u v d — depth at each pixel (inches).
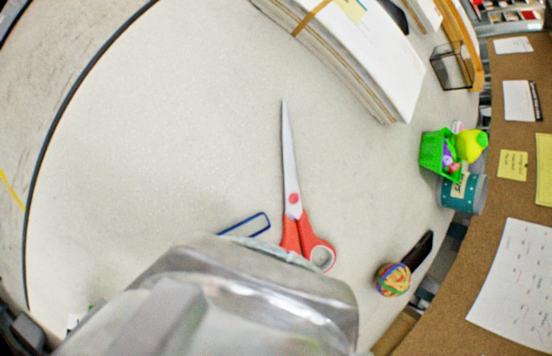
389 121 8.90
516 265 7.27
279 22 6.78
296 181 7.69
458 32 11.88
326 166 8.52
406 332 12.56
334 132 8.50
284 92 7.38
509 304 5.97
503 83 14.61
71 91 3.94
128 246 5.57
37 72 15.39
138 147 5.51
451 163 10.88
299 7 5.58
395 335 13.12
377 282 10.15
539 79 8.59
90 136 4.64
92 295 4.72
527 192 8.94
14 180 14.95
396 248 11.68
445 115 13.14
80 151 4.50
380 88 7.35
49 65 17.32
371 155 9.57
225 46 6.24
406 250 12.35
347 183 9.11
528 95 10.52
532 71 9.70
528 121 10.35
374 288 11.39
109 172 5.12
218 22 5.95
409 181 11.31
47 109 19.74
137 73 5.11
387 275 9.74
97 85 4.47
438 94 12.44
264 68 6.95
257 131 7.16
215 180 6.75
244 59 6.60
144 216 5.80
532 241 6.75
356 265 10.18
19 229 15.49
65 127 4.06
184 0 5.20
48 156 3.75
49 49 15.83
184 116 6.06
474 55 14.96
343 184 9.01
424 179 12.17
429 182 12.57
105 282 5.08
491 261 9.67
